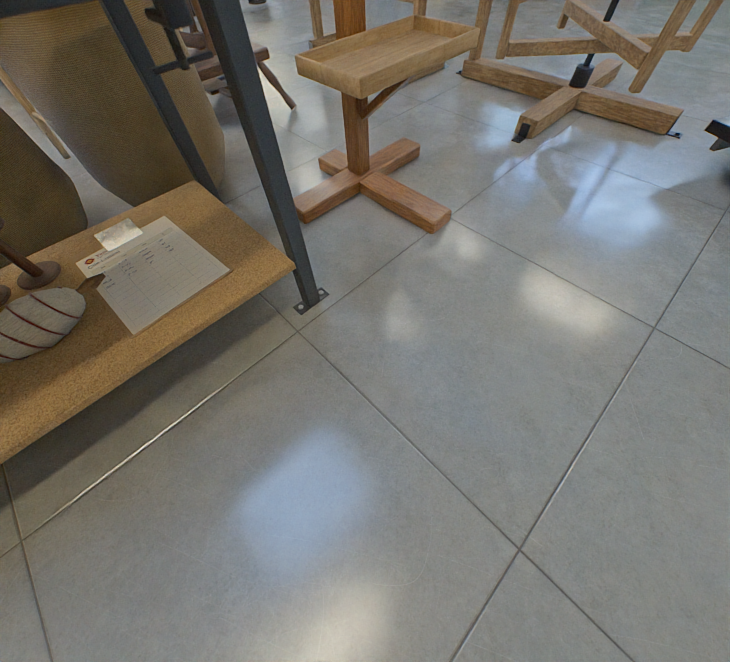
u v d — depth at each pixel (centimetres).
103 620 45.6
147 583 47.9
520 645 42.7
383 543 49.6
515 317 73.1
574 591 45.6
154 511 53.3
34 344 49.7
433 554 48.6
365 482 54.6
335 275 82.7
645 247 84.5
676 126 120.5
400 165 109.9
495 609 44.8
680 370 64.3
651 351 66.9
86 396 48.5
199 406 63.6
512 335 70.4
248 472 56.2
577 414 60.0
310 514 52.2
